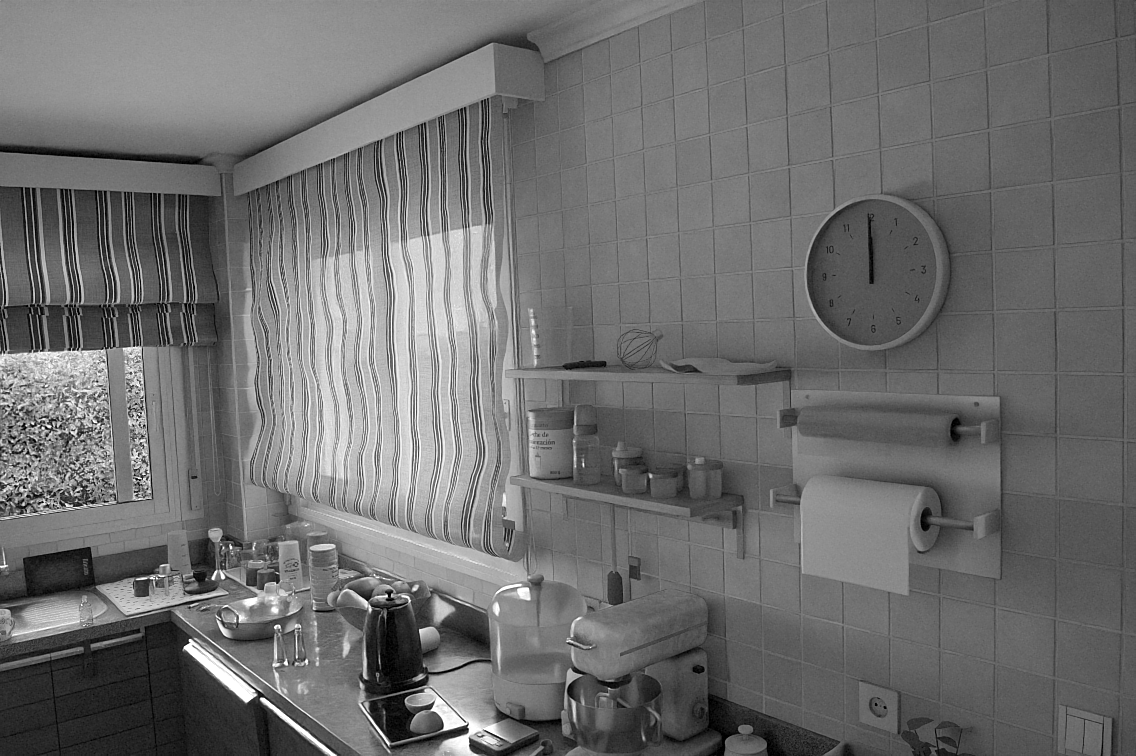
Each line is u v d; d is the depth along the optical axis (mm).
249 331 3685
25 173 3164
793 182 1744
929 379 1555
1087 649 1375
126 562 3563
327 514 3602
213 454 3735
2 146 3172
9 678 2805
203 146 3385
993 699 1500
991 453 1472
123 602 3192
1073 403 1371
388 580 2959
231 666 2638
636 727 1753
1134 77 1268
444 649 2637
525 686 2102
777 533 1834
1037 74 1375
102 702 2988
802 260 1742
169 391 3678
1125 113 1282
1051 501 1407
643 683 1916
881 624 1660
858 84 1619
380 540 3174
